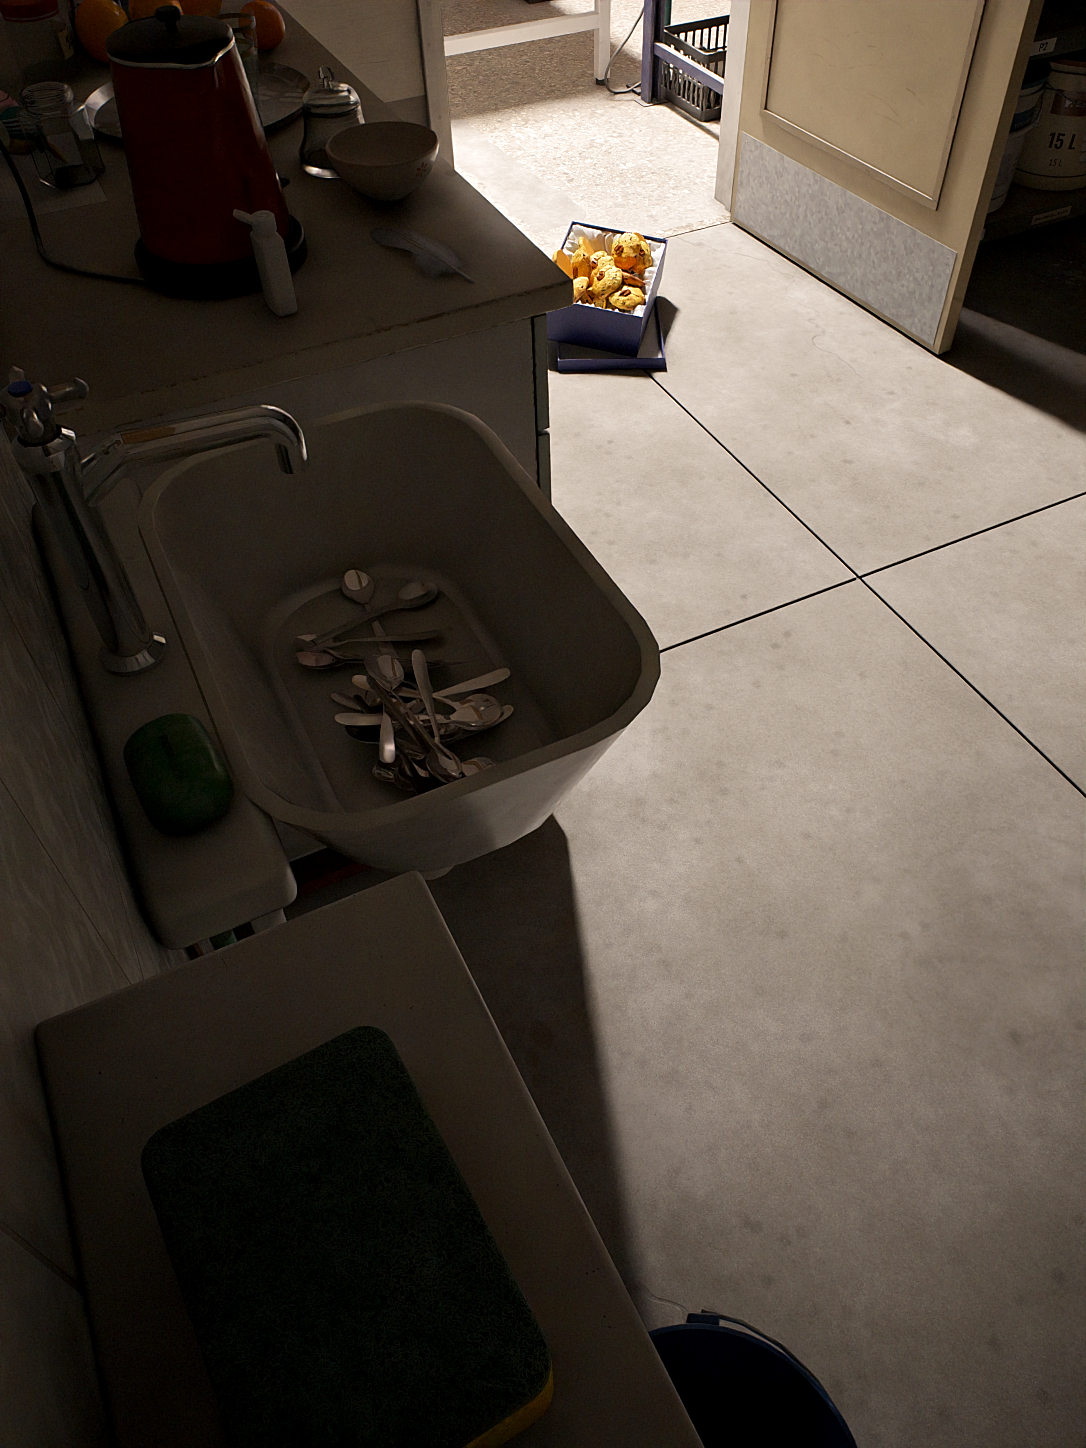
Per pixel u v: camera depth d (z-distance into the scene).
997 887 1.650
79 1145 0.296
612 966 1.576
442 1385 0.229
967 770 1.799
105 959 0.482
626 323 2.579
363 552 1.058
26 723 0.511
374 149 1.314
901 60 2.390
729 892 1.654
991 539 2.184
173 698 0.771
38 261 1.214
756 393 2.547
